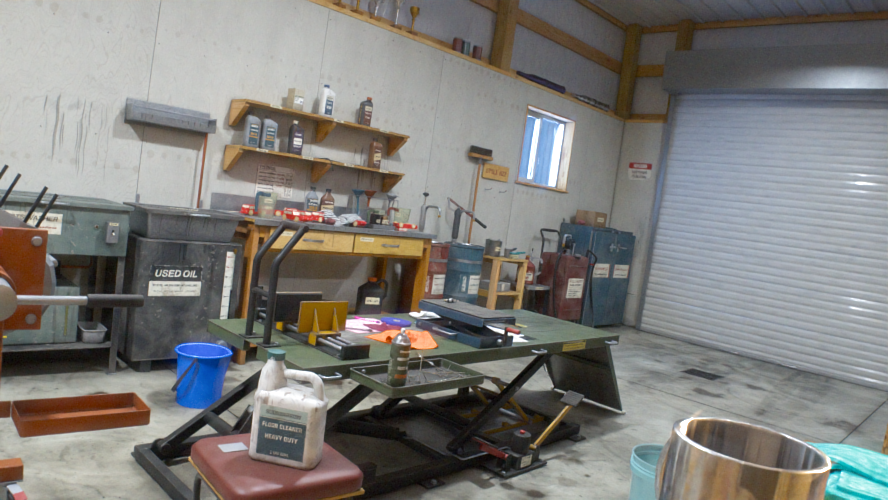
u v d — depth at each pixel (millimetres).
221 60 4088
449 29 5725
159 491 2189
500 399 3002
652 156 7510
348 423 2674
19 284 1298
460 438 2837
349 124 4639
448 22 5701
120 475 2254
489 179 6146
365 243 4416
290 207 4621
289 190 4596
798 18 6550
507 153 6281
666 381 4995
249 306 2357
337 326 2432
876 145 5840
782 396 4963
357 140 4969
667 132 7297
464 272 5481
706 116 7046
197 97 4013
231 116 4165
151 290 3398
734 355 6571
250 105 4236
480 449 2663
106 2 3532
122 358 3626
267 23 4278
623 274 7356
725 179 6858
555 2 6786
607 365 3798
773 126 6535
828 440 3889
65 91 3455
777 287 6400
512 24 6088
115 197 3743
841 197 6041
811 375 5994
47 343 3151
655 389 4695
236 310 4399
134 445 2389
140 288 3354
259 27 4241
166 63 3838
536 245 6843
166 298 3466
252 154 4350
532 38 6598
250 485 1501
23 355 3383
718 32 7181
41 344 3135
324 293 4958
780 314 6366
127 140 3743
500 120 6135
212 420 2426
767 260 6495
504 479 2739
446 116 5615
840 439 3939
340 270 5036
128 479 2235
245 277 3858
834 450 670
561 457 3086
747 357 6550
